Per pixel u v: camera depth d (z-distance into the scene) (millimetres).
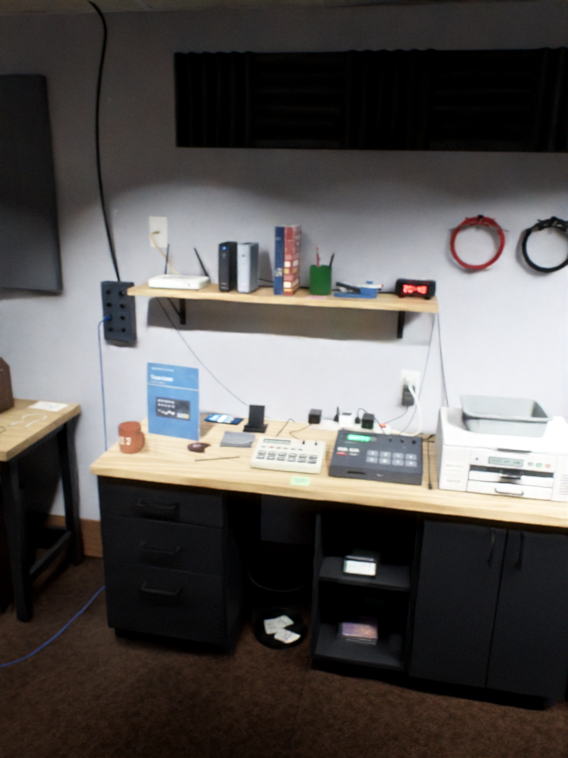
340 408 2476
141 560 2173
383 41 2080
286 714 2051
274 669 2242
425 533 1941
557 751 1940
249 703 2091
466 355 2323
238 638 2392
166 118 2283
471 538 1917
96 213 2436
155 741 1939
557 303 2211
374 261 2289
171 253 2425
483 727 2020
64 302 2570
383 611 2399
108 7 2170
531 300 2225
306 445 2163
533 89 2011
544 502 1902
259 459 2078
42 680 2166
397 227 2240
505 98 2034
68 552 2801
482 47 2031
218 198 2330
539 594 1928
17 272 2515
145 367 2585
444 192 2177
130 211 2408
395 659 2155
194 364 2540
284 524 2672
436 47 2056
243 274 2182
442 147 2111
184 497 2068
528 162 2101
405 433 2383
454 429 2004
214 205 2341
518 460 1886
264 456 2089
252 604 2589
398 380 2399
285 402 2512
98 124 2233
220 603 2162
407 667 2117
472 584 1961
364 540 2295
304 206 2280
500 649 2008
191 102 2197
